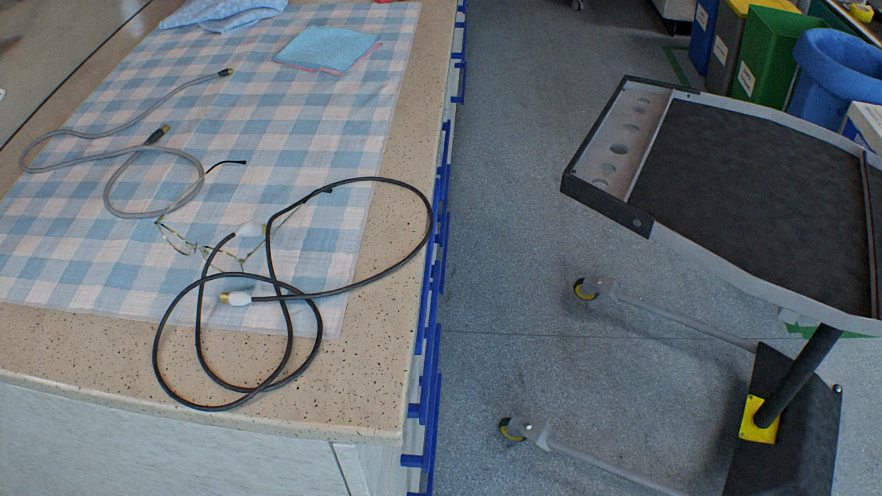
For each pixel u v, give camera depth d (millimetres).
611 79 2625
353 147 679
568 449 1263
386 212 598
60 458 591
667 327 1598
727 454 1301
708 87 2568
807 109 1660
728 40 2271
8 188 643
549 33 2980
